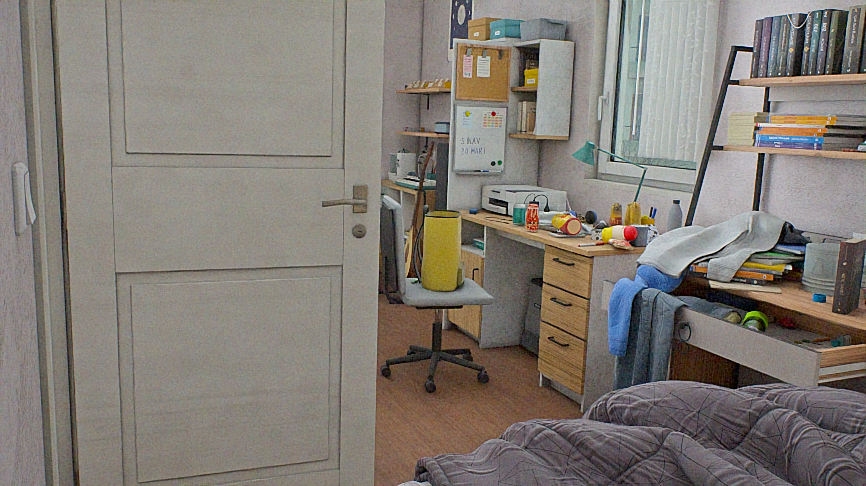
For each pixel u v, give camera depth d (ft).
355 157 7.064
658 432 4.592
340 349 7.362
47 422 3.850
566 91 14.366
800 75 9.224
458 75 14.484
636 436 4.602
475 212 14.380
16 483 2.684
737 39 10.715
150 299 6.658
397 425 10.476
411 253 17.540
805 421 4.372
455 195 14.940
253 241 6.874
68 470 6.811
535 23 14.229
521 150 15.378
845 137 8.787
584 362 11.037
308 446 7.403
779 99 9.974
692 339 8.109
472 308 14.254
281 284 7.036
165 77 6.392
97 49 6.175
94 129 6.268
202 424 7.006
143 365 6.734
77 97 6.185
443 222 11.806
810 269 8.414
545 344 11.938
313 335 7.227
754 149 9.486
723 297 9.398
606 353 11.168
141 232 6.532
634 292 8.861
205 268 6.769
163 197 6.545
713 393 4.894
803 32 9.126
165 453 6.935
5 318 2.565
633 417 5.084
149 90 6.367
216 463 7.115
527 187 14.930
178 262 6.681
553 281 11.659
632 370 9.032
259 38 6.598
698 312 8.013
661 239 9.667
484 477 4.490
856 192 9.119
